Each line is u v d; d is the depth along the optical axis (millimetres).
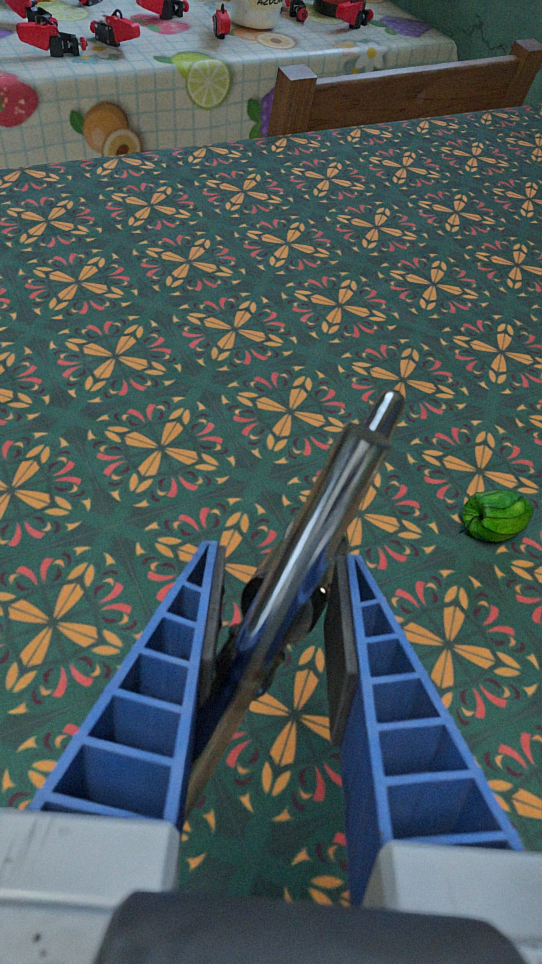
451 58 1243
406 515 421
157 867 80
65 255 560
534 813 315
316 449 449
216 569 136
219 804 305
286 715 334
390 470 443
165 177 658
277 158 705
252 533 401
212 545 141
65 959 60
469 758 102
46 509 398
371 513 419
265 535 401
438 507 427
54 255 559
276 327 527
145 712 106
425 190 692
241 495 418
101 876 79
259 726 329
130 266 559
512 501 398
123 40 1031
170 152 691
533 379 516
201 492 417
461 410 486
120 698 106
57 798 90
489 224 660
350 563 141
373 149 740
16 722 319
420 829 105
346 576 138
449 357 523
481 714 344
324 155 719
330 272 581
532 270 614
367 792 101
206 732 120
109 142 1061
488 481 445
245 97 1113
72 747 97
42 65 983
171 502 410
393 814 101
